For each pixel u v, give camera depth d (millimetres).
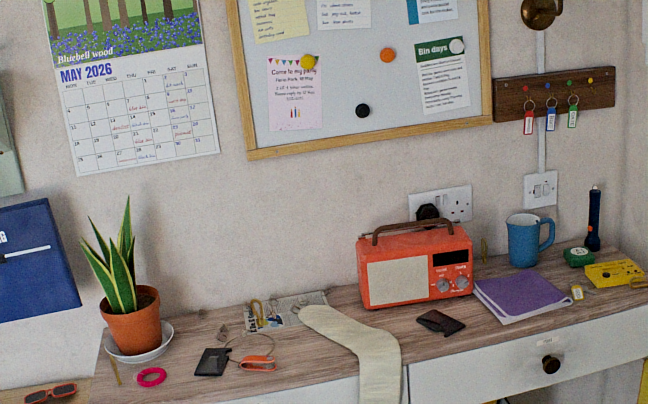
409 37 1269
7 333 1315
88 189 1252
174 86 1217
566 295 1260
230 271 1374
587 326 1245
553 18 1318
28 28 1125
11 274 1183
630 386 1588
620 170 1495
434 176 1398
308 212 1366
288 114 1272
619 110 1440
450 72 1311
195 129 1253
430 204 1399
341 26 1233
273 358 1161
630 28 1364
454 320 1248
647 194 1416
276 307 1375
